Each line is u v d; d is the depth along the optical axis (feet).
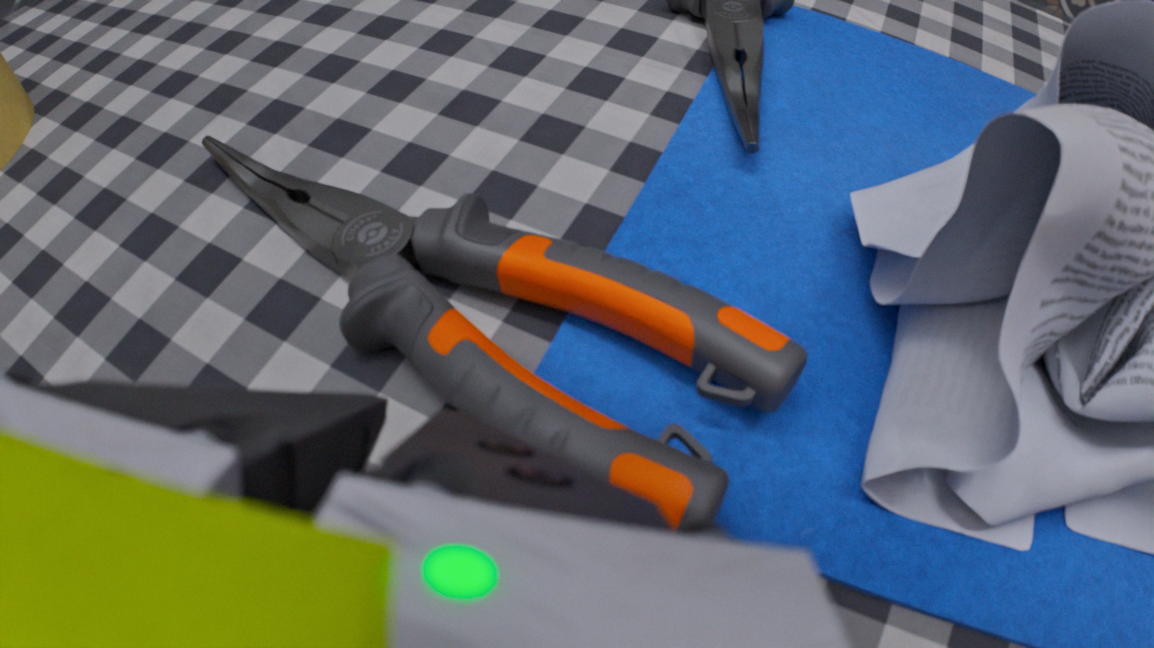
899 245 0.620
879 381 0.637
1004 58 1.029
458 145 0.843
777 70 0.935
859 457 0.591
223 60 0.981
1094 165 0.347
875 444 0.549
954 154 0.842
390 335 0.617
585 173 0.814
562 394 0.548
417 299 0.612
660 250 0.729
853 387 0.633
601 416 0.533
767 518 0.559
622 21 1.022
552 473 0.263
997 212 0.508
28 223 0.778
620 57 0.961
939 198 0.648
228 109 0.902
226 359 0.657
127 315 0.688
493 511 0.184
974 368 0.559
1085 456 0.496
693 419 0.614
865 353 0.656
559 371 0.642
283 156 0.836
